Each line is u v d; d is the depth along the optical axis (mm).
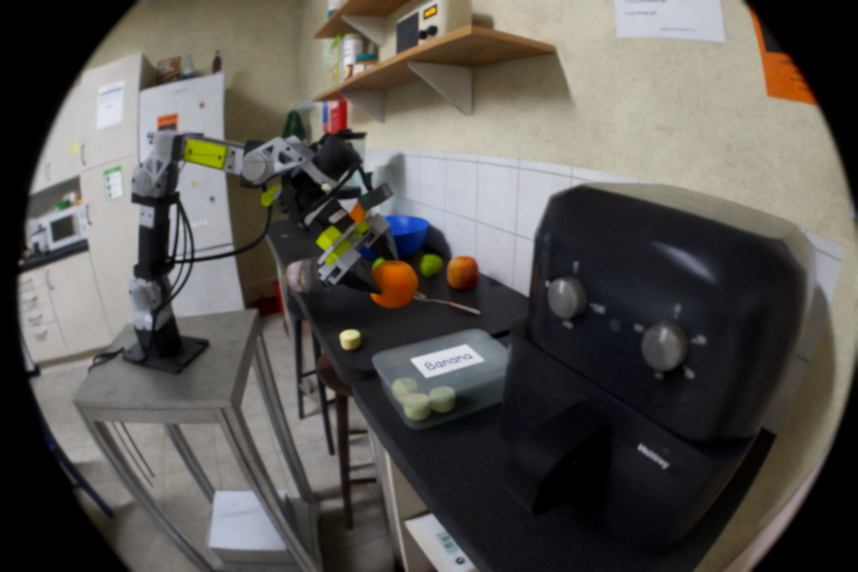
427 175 1129
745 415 182
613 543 285
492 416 491
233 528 860
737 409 182
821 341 300
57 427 1213
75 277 1641
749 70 310
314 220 544
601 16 493
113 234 1755
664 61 431
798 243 195
